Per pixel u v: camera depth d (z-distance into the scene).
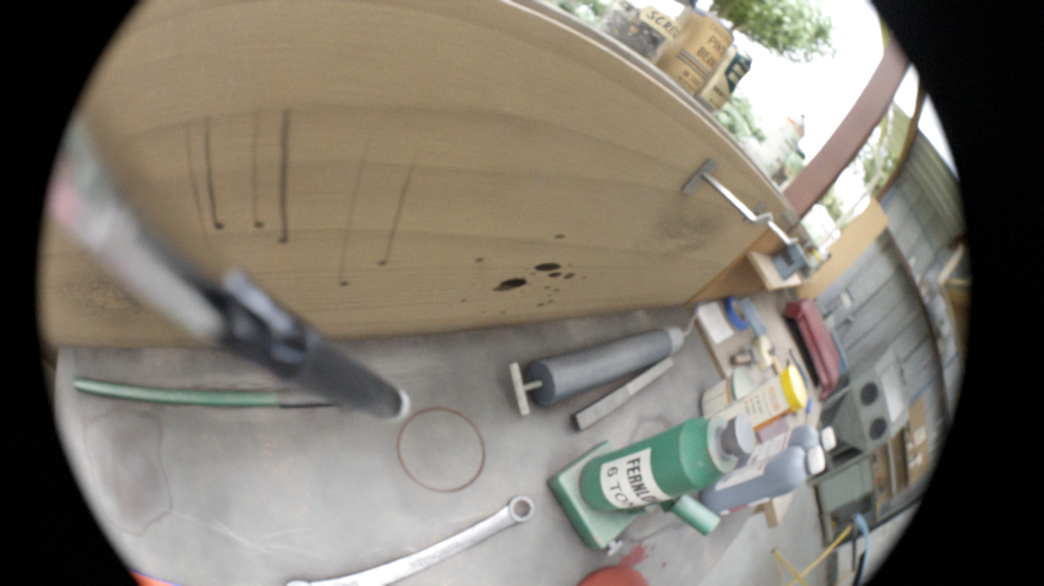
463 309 0.379
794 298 1.521
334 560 0.204
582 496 0.321
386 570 0.214
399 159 0.189
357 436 0.295
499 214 0.266
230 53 0.085
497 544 0.281
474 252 0.298
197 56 0.073
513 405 0.395
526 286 0.383
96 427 0.105
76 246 0.075
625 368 0.448
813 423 0.831
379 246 0.248
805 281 1.049
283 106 0.127
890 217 1.577
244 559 0.154
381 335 0.366
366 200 0.206
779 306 1.286
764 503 0.511
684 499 0.271
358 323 0.328
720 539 0.372
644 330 0.597
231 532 0.165
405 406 0.103
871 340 1.900
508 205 0.260
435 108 0.168
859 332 2.068
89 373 0.125
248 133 0.128
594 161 0.246
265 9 0.077
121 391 0.150
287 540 0.194
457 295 0.349
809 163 0.640
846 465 1.602
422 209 0.233
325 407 0.296
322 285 0.259
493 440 0.357
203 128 0.107
